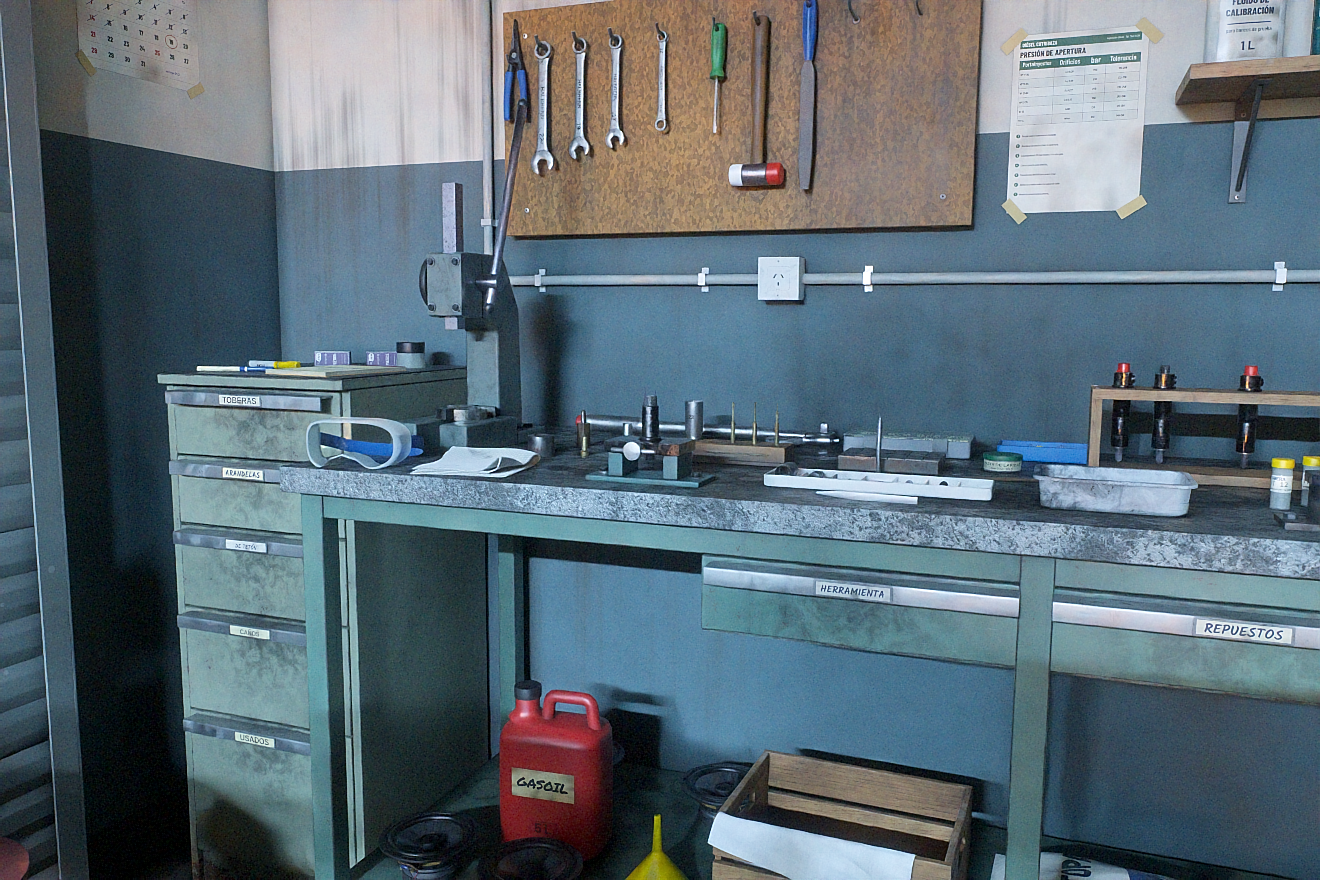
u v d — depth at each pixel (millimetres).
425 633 2022
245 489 1874
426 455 1674
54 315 1833
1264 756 1730
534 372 2145
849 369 1908
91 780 1952
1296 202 1625
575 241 2078
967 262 1812
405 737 1975
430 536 2022
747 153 1893
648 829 1857
